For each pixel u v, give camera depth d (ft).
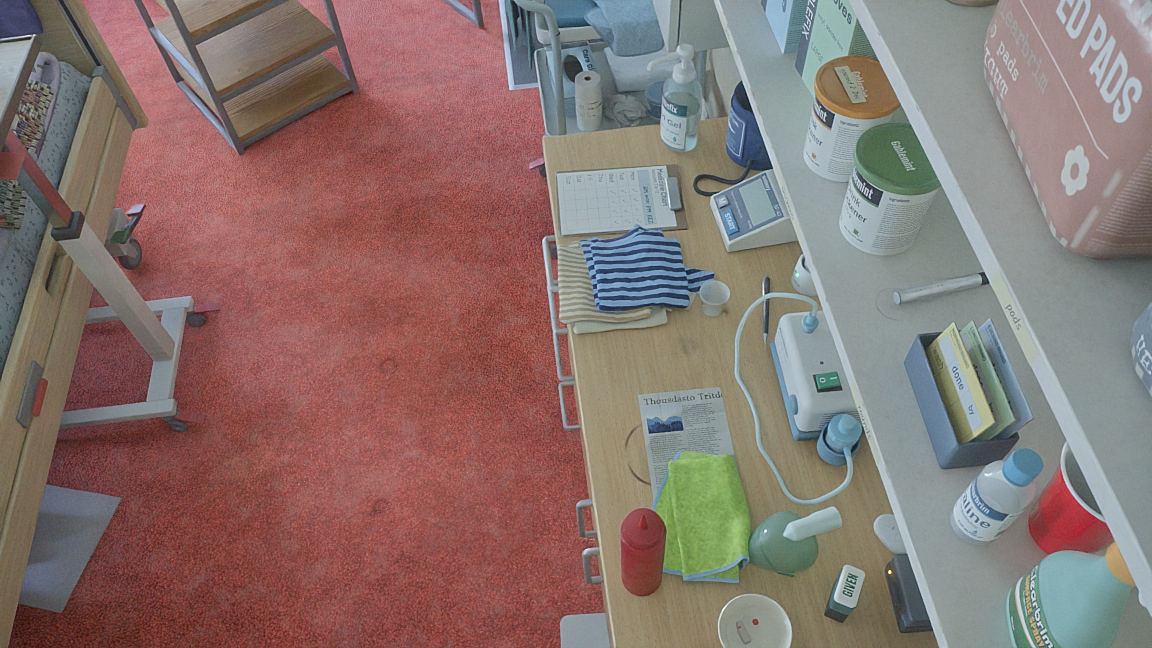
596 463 4.115
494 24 10.639
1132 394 1.688
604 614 6.447
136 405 7.311
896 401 2.822
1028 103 1.935
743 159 5.126
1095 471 1.616
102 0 11.274
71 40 7.432
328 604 6.638
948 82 2.221
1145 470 1.596
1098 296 1.824
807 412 3.917
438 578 6.727
